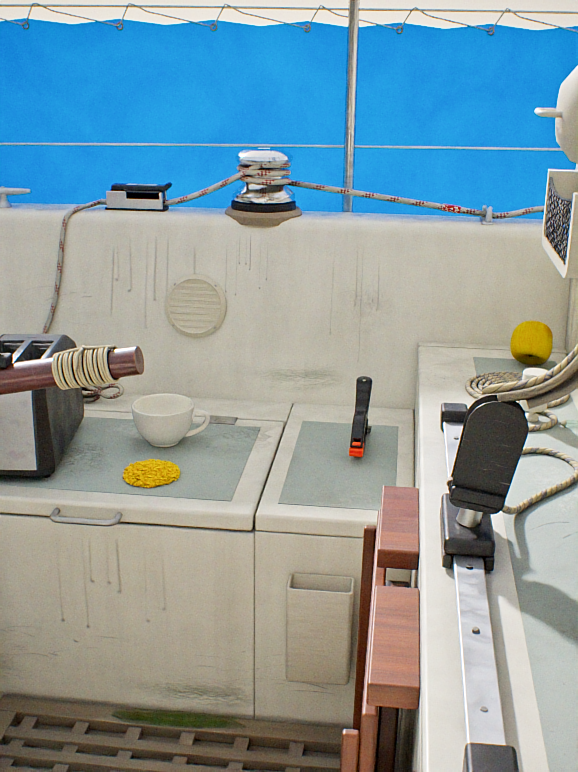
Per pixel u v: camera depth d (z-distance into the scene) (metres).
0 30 2.048
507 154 2.158
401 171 2.172
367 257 1.851
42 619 1.564
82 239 1.904
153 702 1.593
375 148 2.162
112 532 1.493
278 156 1.842
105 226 1.896
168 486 1.536
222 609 1.516
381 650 0.951
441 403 1.543
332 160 2.174
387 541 1.162
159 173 2.159
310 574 1.472
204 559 1.489
